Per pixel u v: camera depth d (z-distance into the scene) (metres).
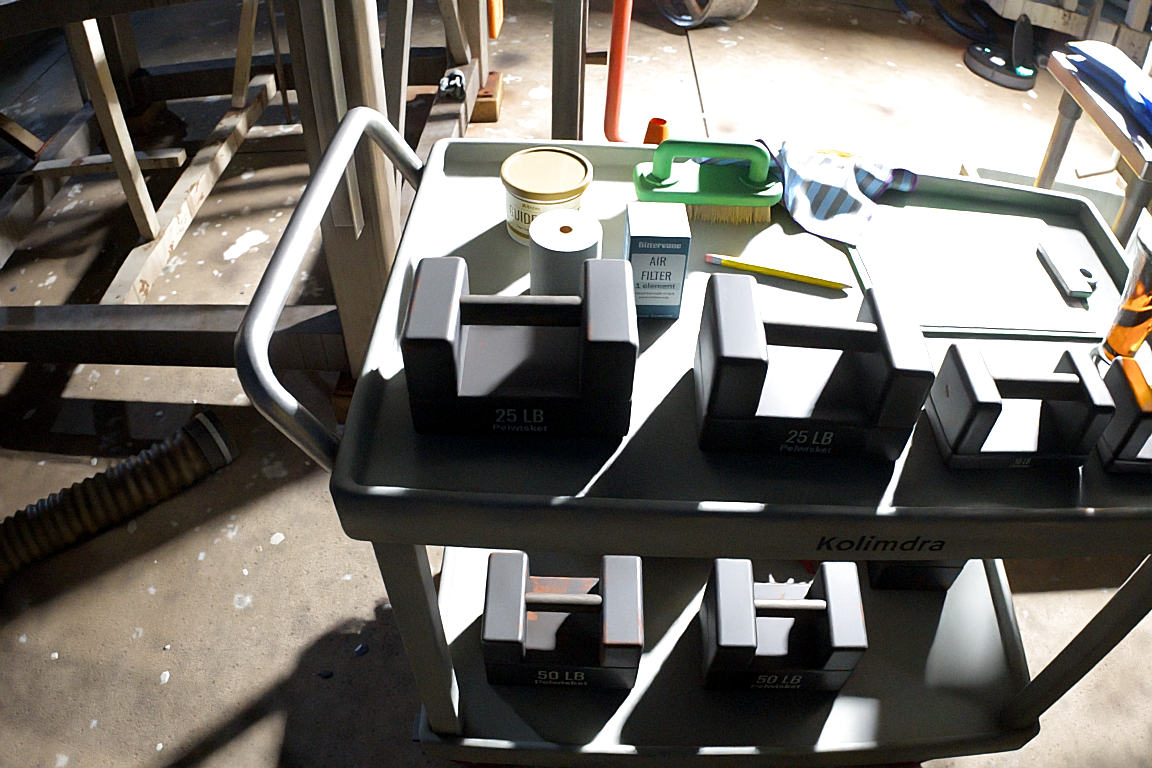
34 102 2.981
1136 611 0.800
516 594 1.081
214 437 1.610
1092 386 0.659
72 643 1.386
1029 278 0.890
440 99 2.326
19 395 1.815
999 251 0.922
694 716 1.109
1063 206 0.999
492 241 0.901
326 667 1.402
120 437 1.736
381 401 0.740
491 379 0.696
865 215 0.947
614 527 0.652
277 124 2.681
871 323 0.678
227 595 1.487
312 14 1.124
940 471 0.701
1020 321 0.836
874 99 2.922
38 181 2.123
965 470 0.702
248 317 0.647
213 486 1.656
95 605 1.447
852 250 0.906
